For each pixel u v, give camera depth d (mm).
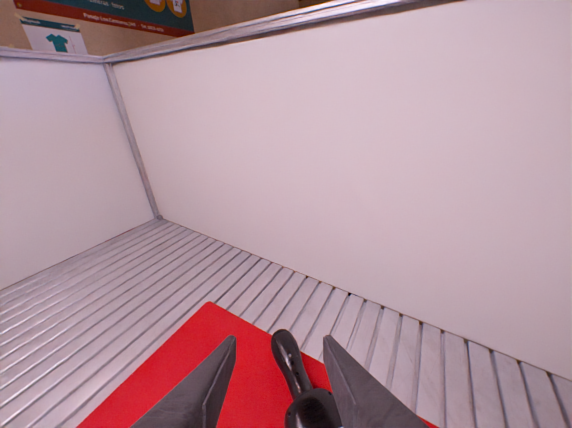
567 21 280
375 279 587
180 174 861
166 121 776
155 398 437
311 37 437
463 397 424
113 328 578
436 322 544
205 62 591
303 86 483
